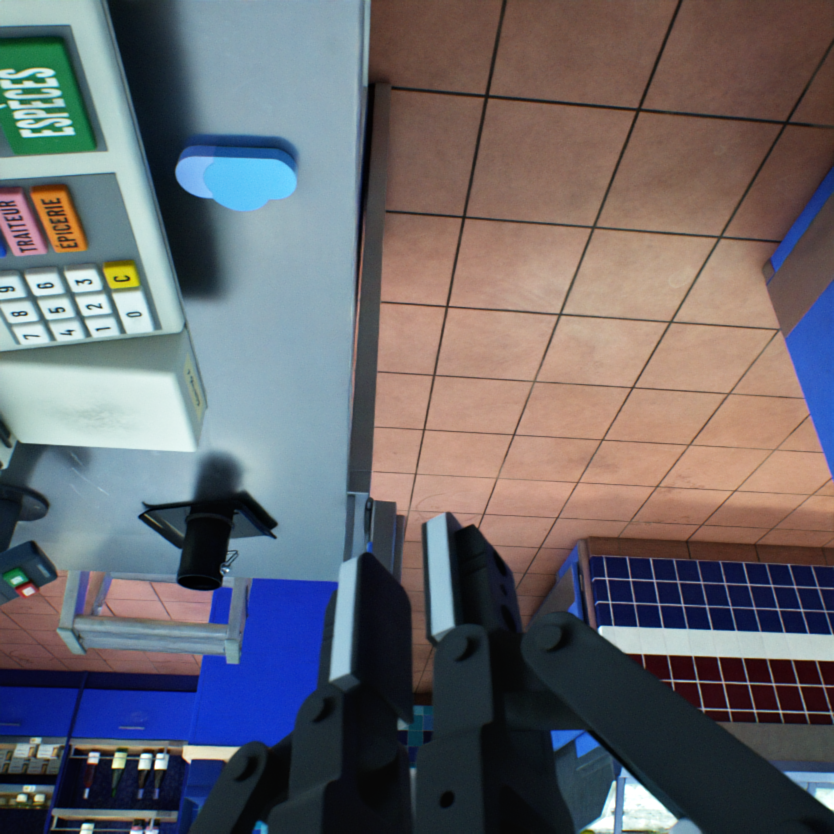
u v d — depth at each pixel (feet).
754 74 4.487
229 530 3.163
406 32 4.292
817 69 4.456
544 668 0.404
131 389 1.749
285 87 1.489
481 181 5.175
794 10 4.163
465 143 4.917
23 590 2.900
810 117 4.727
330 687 0.489
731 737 0.322
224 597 9.697
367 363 3.339
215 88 1.492
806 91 4.577
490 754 0.376
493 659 0.435
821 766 8.662
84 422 1.872
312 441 2.638
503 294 6.135
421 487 9.014
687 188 5.206
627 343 6.654
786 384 7.152
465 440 8.084
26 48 1.124
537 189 5.228
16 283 1.497
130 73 1.467
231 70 1.459
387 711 0.513
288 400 2.423
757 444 8.090
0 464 1.804
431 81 4.547
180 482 2.909
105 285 1.580
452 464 8.531
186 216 1.773
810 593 9.950
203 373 2.303
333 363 2.253
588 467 8.556
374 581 0.581
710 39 4.308
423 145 4.933
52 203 1.359
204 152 1.591
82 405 1.808
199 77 1.473
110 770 16.371
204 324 2.106
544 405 7.498
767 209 5.356
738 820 0.297
